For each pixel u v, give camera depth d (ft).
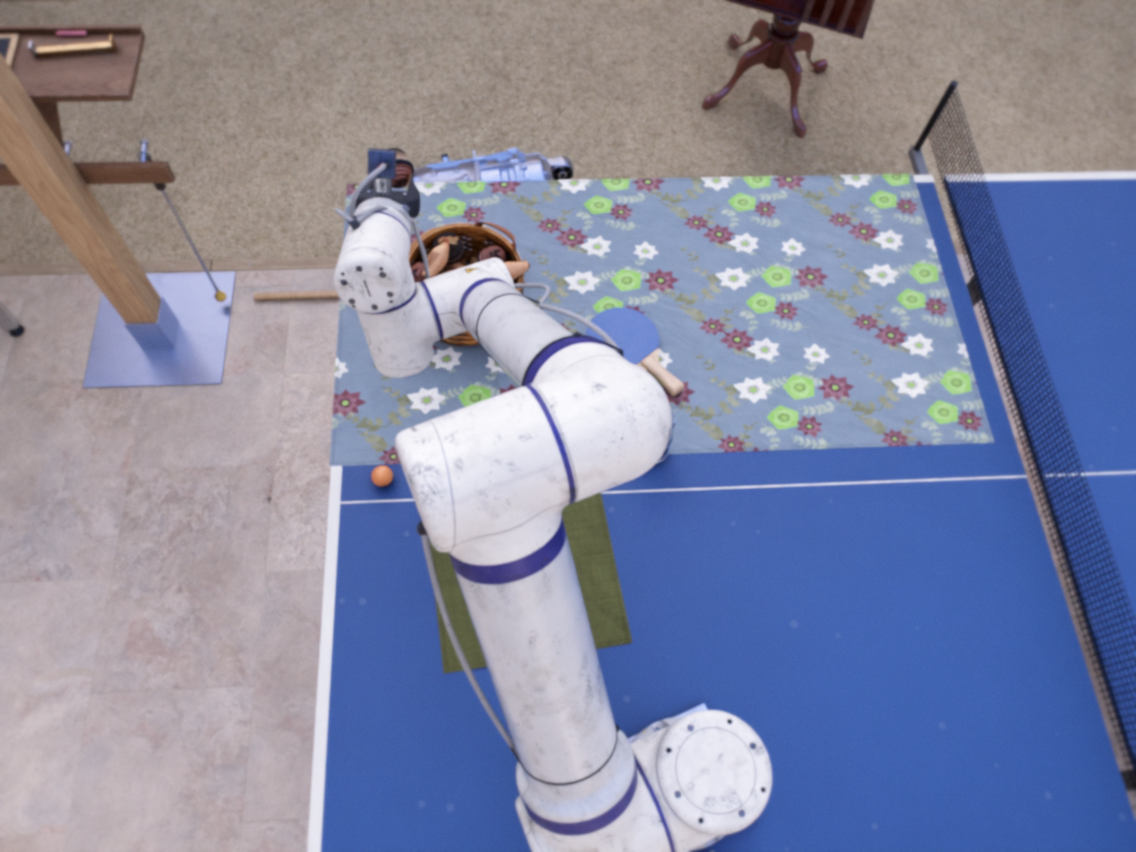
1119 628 5.180
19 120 5.938
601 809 3.540
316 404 8.393
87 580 7.562
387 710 4.816
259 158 9.704
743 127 10.190
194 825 6.757
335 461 5.454
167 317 8.425
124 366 8.471
